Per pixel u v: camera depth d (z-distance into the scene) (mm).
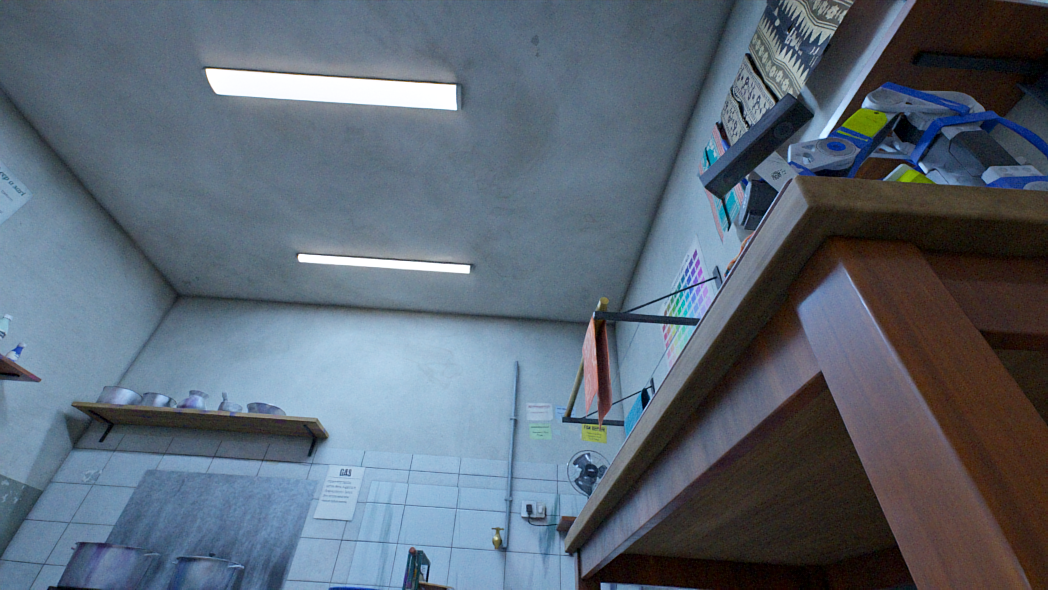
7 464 2369
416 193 2590
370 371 3135
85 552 2006
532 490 2679
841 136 588
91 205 2732
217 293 3443
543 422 2953
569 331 3420
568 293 3214
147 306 3192
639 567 1028
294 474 2678
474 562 2419
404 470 2721
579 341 3367
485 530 2521
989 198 258
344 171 2496
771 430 337
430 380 3111
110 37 2004
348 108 2202
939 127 583
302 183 2576
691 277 2004
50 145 2470
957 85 703
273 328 3324
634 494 630
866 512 687
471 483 2690
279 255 3066
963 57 661
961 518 177
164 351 3165
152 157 2492
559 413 2996
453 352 3261
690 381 406
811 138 1228
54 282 2547
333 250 2998
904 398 205
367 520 2527
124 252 2978
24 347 2309
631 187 2476
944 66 671
